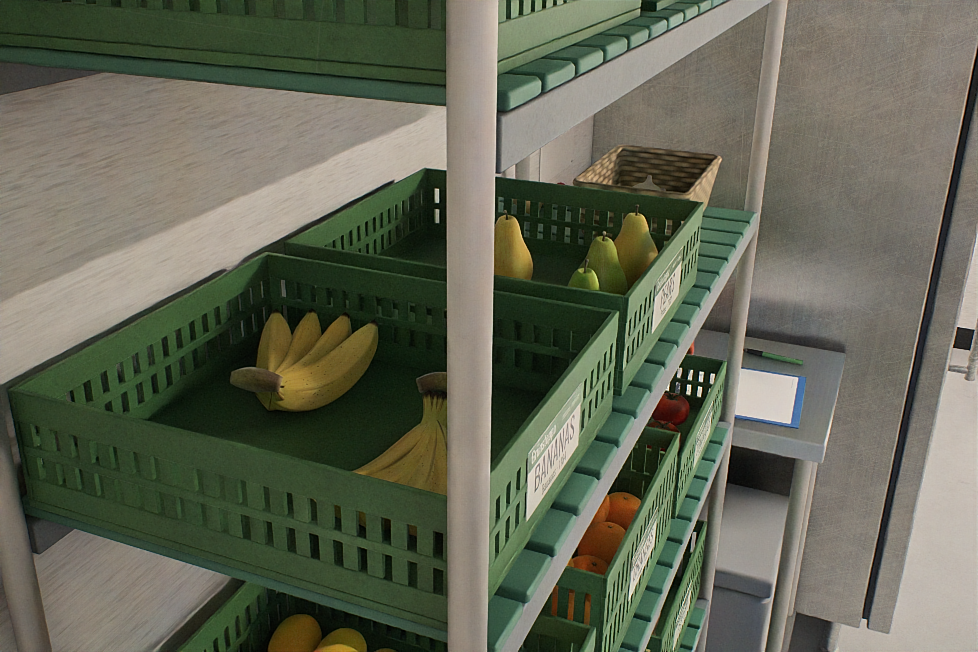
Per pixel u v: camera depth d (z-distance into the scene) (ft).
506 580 2.504
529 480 2.558
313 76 1.932
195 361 3.543
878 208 6.960
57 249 2.864
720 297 7.645
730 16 3.715
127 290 3.160
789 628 8.007
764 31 6.828
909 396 7.397
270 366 3.209
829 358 7.231
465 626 2.156
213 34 1.980
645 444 4.784
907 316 7.152
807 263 7.292
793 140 7.015
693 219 4.098
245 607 3.870
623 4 2.631
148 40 2.046
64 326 2.938
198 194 3.404
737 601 6.930
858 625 8.216
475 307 1.861
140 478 2.550
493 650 2.293
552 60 2.105
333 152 4.168
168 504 2.549
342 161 4.247
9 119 2.636
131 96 3.034
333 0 1.861
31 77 2.507
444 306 3.390
